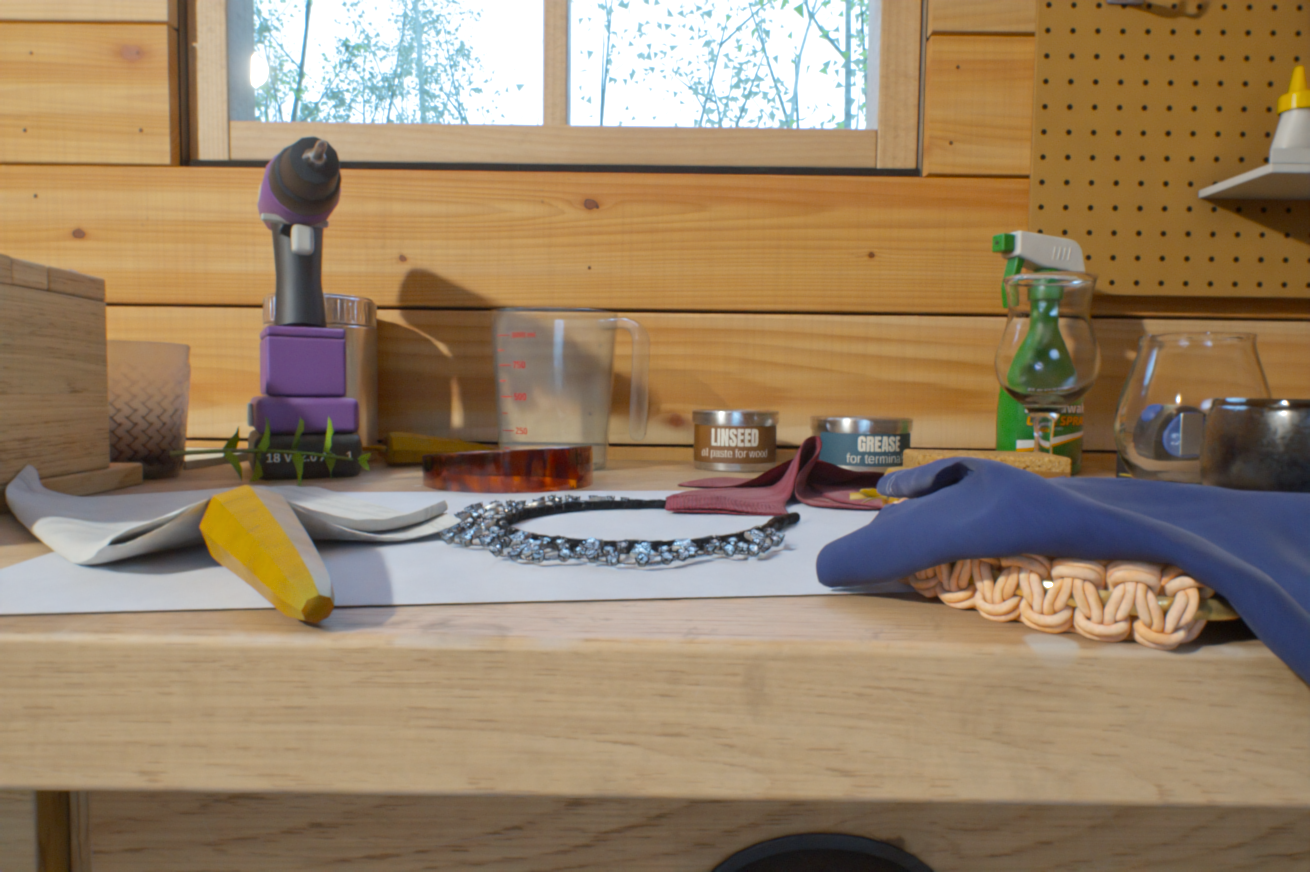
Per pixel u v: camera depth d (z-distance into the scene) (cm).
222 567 31.7
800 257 84.5
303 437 62.8
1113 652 23.5
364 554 34.5
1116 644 23.7
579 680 23.5
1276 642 21.7
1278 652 21.8
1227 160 81.2
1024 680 23.5
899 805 29.5
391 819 29.6
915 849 29.5
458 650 23.5
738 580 30.6
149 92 83.8
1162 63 80.7
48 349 48.1
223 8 86.0
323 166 57.1
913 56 86.0
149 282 84.9
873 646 23.6
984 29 83.2
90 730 23.7
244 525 28.0
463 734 23.6
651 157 86.7
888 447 71.8
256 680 23.6
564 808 29.5
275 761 23.7
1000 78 83.5
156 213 84.5
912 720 23.6
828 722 23.6
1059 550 23.7
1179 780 23.6
